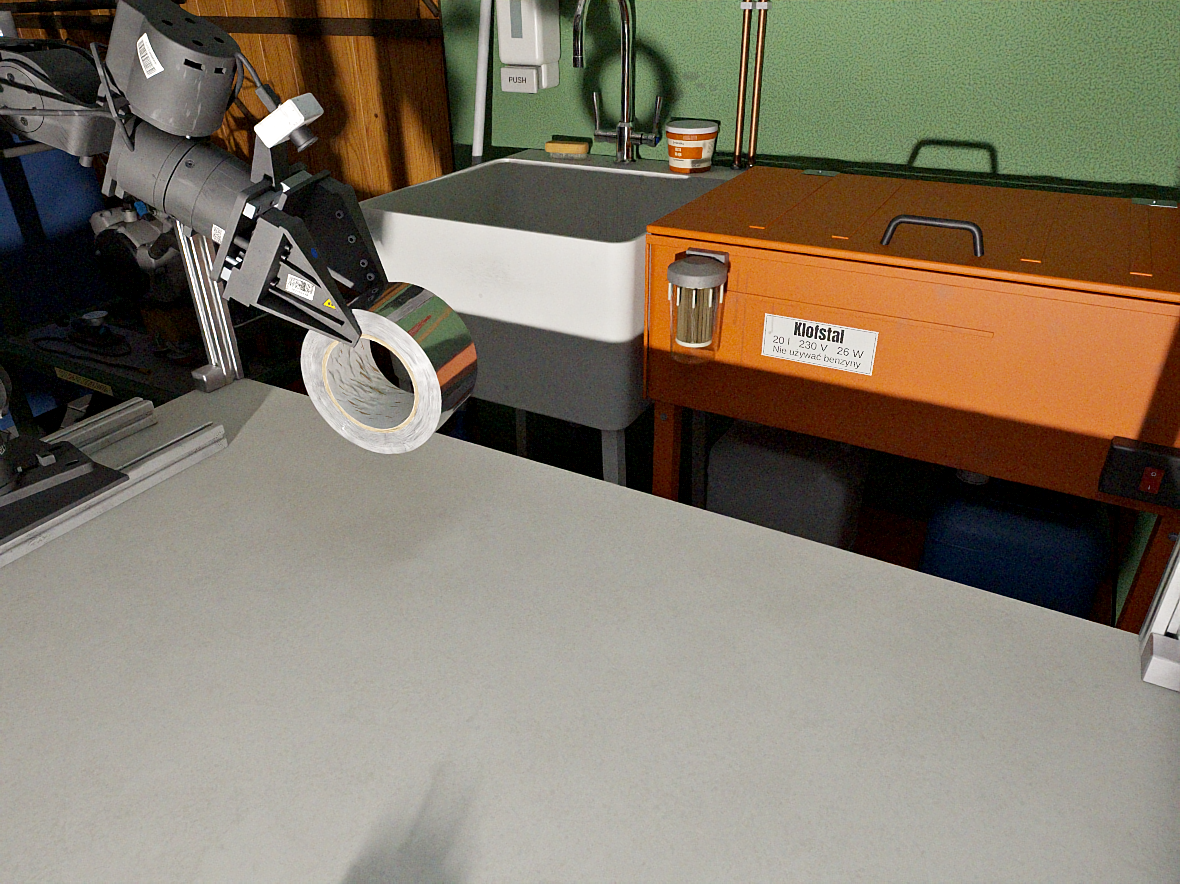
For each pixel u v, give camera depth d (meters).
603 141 1.793
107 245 1.899
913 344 1.128
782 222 1.242
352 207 0.654
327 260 0.670
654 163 1.774
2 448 0.829
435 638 0.705
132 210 1.911
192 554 0.814
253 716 0.634
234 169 0.595
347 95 2.302
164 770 0.593
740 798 0.564
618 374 1.393
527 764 0.592
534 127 1.922
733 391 1.297
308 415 1.065
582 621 0.720
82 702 0.650
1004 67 1.429
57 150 2.294
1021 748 0.596
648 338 1.434
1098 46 1.354
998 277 1.037
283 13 2.288
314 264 0.581
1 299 1.993
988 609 0.724
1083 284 0.994
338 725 0.625
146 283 1.902
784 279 1.178
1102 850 0.527
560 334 1.400
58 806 0.568
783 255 1.161
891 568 0.775
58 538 0.841
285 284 0.603
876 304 1.130
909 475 1.839
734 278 1.215
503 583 0.767
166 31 0.536
